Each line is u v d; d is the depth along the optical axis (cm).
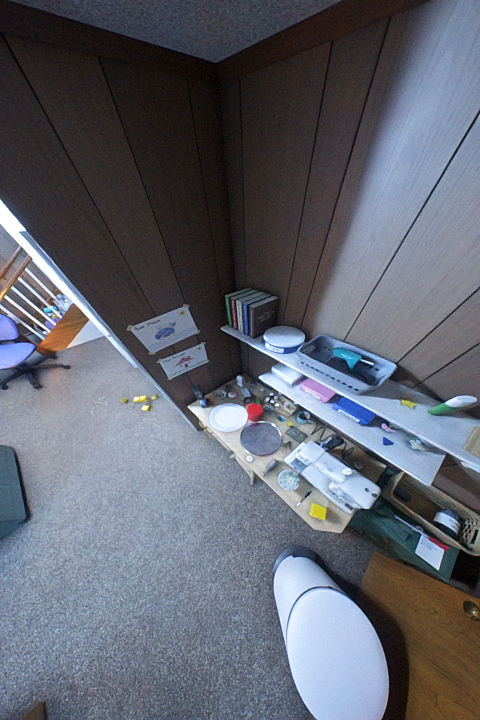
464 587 93.2
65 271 59.0
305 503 104.7
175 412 223.4
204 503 159.4
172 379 123.9
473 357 54.5
